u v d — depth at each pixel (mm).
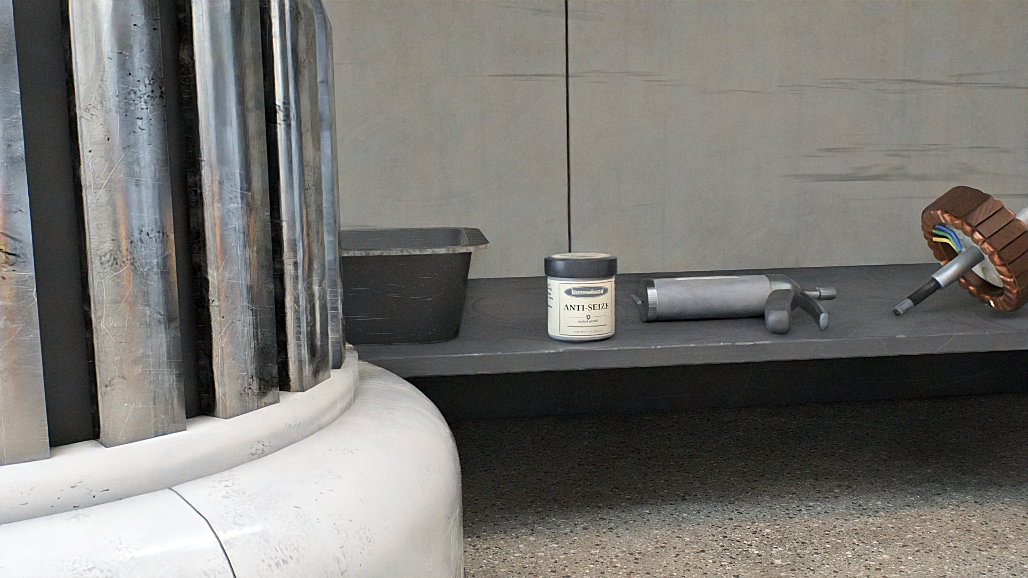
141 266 349
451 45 1272
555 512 977
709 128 1326
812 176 1352
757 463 1121
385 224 1292
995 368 1417
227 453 375
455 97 1281
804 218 1358
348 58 1259
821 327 822
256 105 389
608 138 1312
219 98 371
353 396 478
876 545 877
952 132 1367
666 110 1316
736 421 1303
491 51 1279
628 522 945
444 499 440
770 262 1361
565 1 1298
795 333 824
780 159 1343
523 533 923
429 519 418
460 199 1299
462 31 1272
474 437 1253
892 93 1350
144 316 351
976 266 919
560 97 1297
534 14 1280
